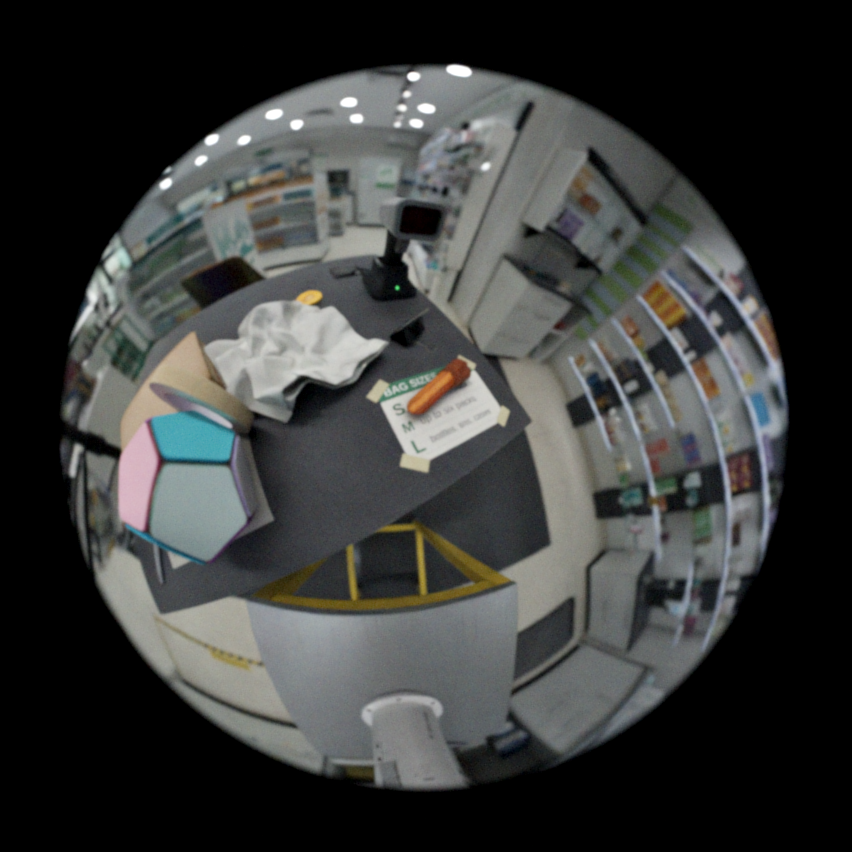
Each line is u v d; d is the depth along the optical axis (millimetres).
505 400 252
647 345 817
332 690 80
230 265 405
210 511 68
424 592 740
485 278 1275
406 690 102
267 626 106
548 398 1751
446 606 172
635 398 1020
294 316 207
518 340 1442
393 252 218
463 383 245
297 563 127
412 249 2300
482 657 141
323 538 144
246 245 739
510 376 1718
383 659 125
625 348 1035
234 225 486
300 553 132
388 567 920
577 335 1512
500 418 237
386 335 251
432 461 196
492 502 1206
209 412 127
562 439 1587
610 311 1060
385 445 192
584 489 1435
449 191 1310
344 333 226
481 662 136
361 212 2684
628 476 1045
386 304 281
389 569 916
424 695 97
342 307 259
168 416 59
